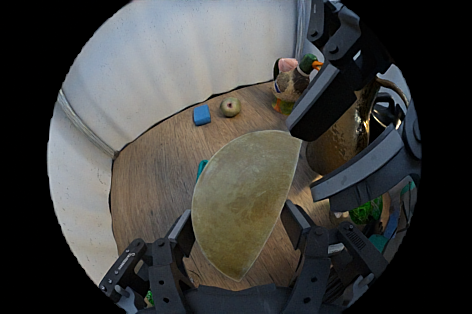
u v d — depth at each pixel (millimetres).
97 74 112
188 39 239
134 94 304
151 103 380
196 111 411
